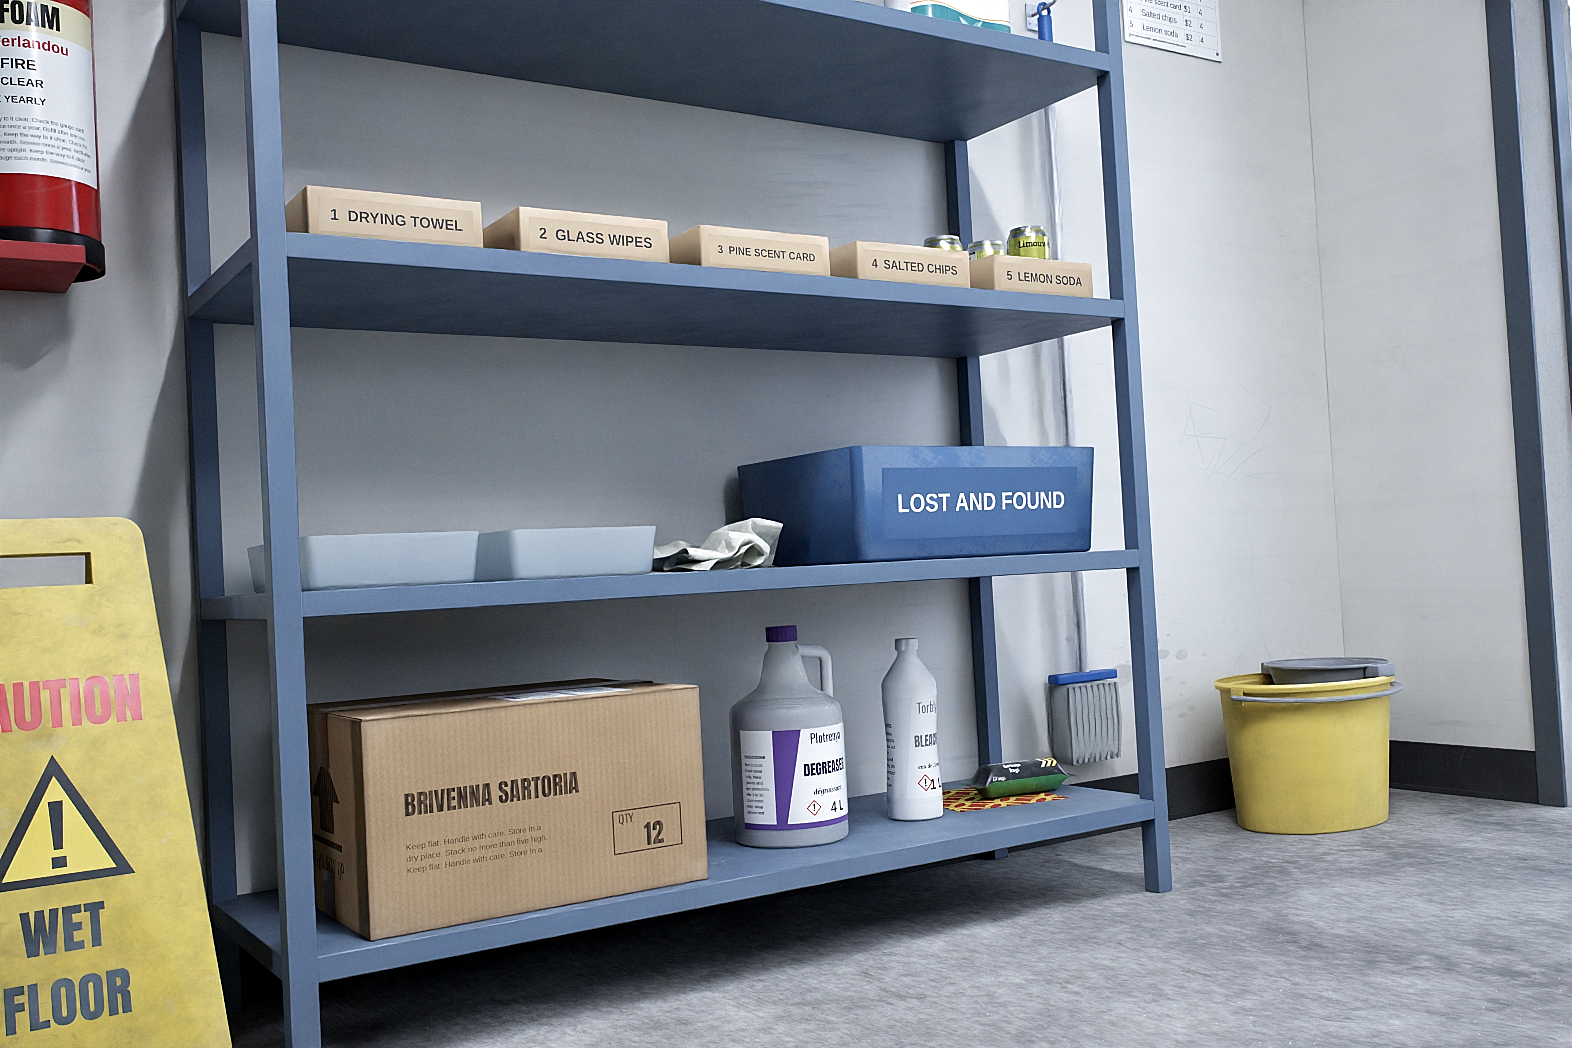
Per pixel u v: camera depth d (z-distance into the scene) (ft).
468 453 6.685
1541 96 9.066
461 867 5.274
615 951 6.568
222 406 6.103
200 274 5.985
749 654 7.454
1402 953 5.873
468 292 5.734
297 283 5.405
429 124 6.666
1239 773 8.605
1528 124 8.967
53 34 5.318
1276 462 9.810
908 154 8.203
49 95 5.295
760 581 5.960
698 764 5.832
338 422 6.366
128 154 5.954
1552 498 8.892
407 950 5.084
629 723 5.673
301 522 6.256
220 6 5.877
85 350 5.827
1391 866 7.452
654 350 7.245
